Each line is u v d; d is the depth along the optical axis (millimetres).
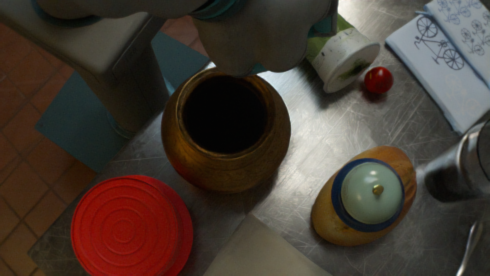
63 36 575
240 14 284
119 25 582
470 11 606
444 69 580
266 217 522
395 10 614
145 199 428
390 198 416
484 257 515
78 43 573
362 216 425
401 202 446
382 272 507
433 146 556
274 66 316
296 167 541
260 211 524
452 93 566
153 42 1244
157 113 557
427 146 556
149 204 426
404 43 587
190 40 1583
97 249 411
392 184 420
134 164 534
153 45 1241
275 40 298
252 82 438
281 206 527
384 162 465
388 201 416
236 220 520
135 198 426
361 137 556
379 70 542
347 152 549
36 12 584
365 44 491
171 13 247
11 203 1384
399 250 516
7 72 1522
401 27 598
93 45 572
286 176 537
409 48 585
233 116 547
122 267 407
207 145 535
